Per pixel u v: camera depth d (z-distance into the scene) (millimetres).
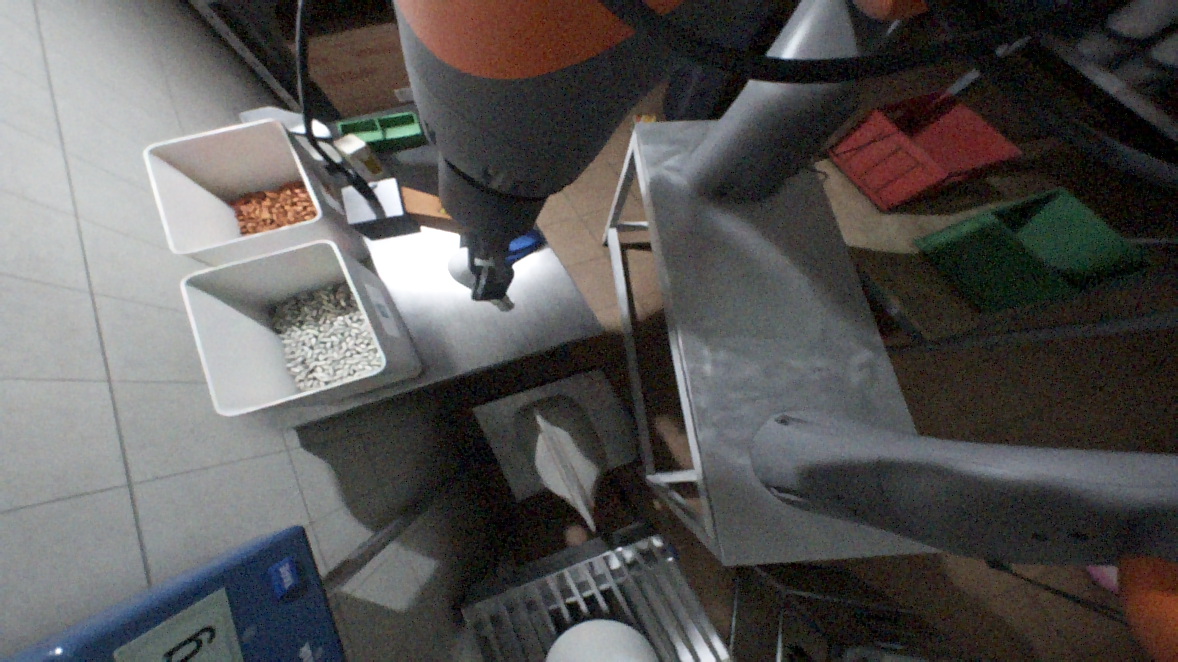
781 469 424
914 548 444
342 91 1068
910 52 52
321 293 422
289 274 376
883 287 900
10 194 283
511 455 891
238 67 905
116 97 449
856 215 957
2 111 311
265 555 250
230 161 416
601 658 447
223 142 393
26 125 324
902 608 718
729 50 55
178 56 650
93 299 299
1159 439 999
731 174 549
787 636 682
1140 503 199
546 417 551
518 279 451
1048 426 1006
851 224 948
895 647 575
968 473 268
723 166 538
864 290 1128
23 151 310
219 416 349
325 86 1040
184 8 788
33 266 272
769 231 580
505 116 107
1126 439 998
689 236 576
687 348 519
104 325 296
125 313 317
